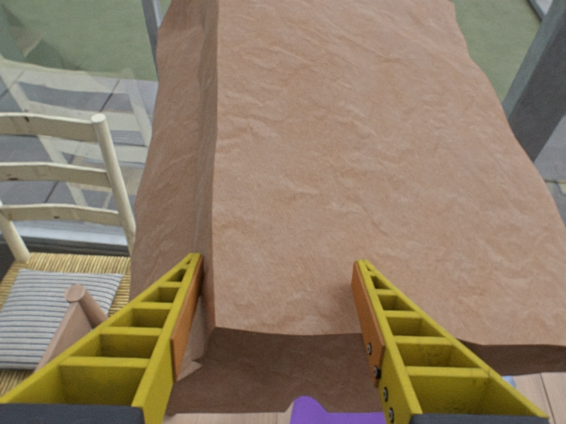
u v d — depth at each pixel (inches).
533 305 8.58
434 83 12.04
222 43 8.31
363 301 5.56
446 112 11.34
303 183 7.18
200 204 7.33
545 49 29.42
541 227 10.74
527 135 34.67
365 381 13.46
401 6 14.48
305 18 10.10
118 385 4.14
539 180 12.18
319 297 6.17
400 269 7.26
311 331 5.78
